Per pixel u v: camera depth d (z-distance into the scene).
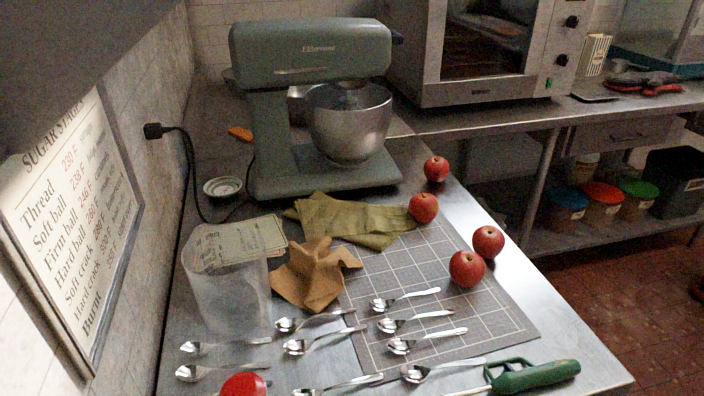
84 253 0.450
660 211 2.053
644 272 2.067
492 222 0.932
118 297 0.504
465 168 2.248
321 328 0.689
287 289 0.750
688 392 1.525
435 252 0.844
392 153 1.218
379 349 0.651
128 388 0.522
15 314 0.323
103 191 0.528
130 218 0.615
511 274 0.792
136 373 0.557
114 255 0.533
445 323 0.693
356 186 1.017
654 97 1.612
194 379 0.607
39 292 0.345
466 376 0.613
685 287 1.977
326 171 1.050
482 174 2.404
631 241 2.273
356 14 1.753
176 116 1.104
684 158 2.131
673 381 1.564
